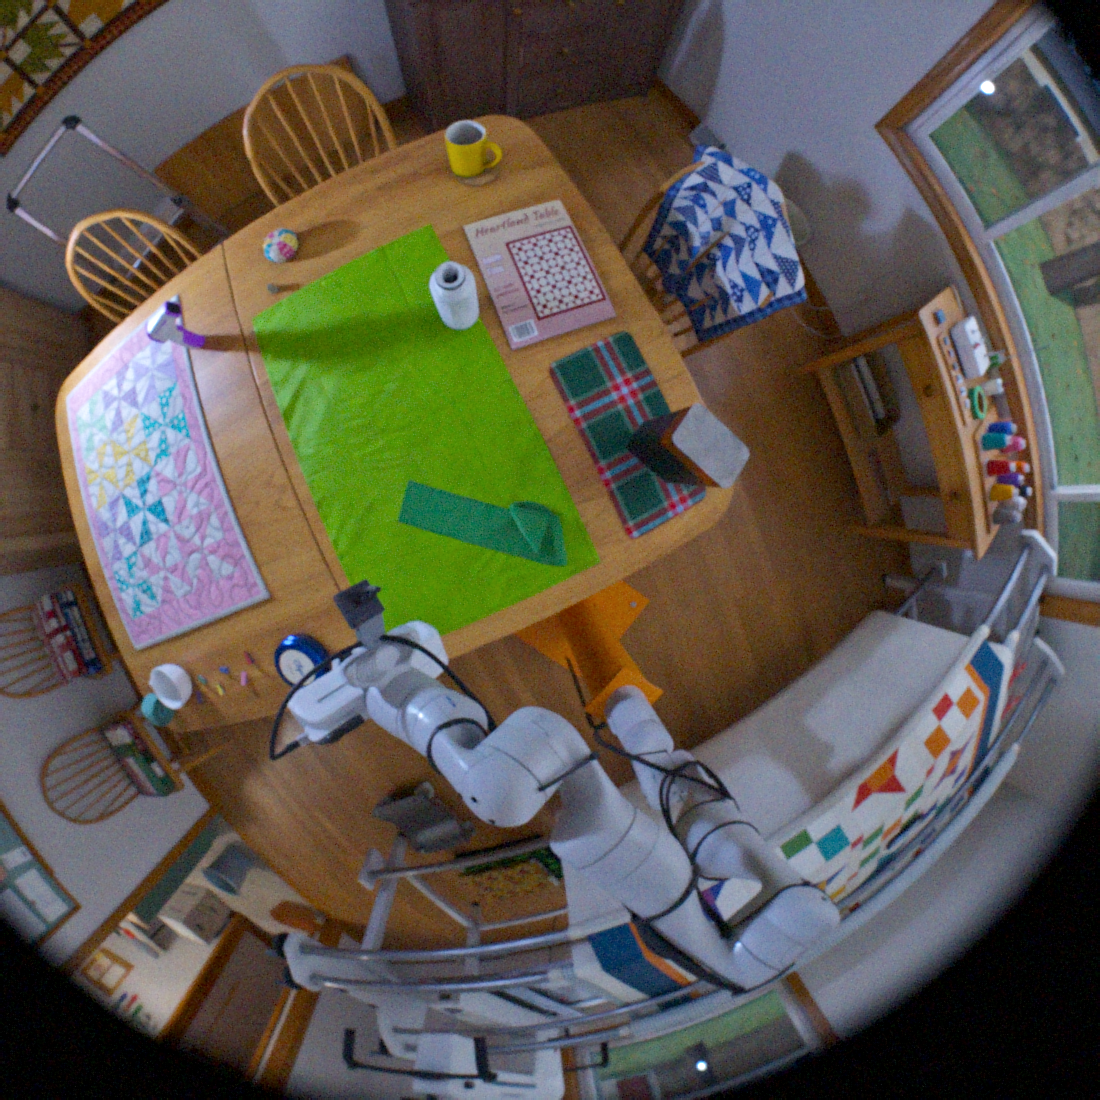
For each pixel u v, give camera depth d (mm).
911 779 385
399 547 653
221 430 669
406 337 683
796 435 1436
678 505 658
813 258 1363
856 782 476
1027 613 415
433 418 671
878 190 866
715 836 253
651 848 171
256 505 658
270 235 653
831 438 1436
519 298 686
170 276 1497
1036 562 485
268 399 675
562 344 684
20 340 939
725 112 1321
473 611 644
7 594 758
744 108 1209
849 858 352
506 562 651
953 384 682
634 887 150
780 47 824
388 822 1277
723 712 1332
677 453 479
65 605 854
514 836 1274
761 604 1376
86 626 912
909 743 460
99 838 484
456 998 343
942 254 733
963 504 710
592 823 189
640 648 1365
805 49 739
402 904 1203
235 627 636
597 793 211
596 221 706
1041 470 534
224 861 1072
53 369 1152
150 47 586
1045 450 517
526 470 664
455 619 642
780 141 1160
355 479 662
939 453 784
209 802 1190
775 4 680
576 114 1568
